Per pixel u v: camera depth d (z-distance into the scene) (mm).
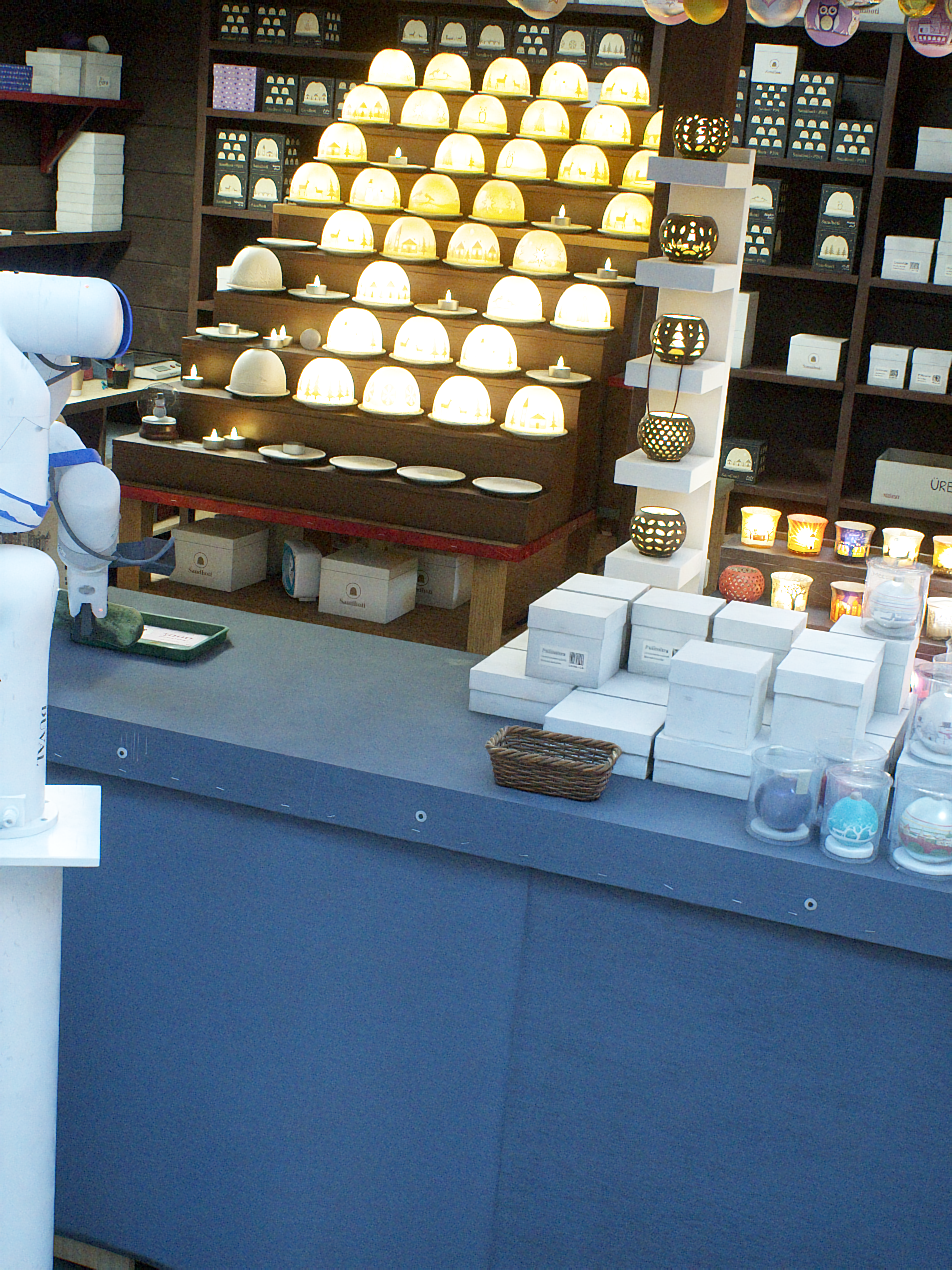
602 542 3985
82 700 2528
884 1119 2223
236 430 3289
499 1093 2406
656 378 2773
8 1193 2125
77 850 1999
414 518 3078
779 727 2384
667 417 2817
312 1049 2482
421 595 3340
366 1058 2465
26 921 2043
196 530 3334
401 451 3187
